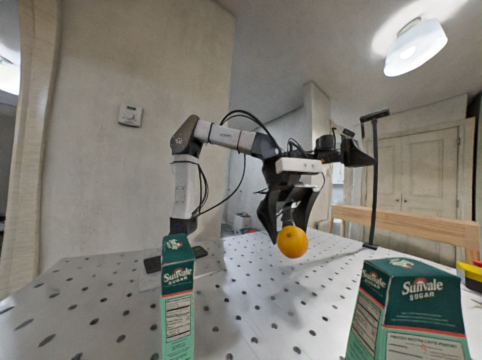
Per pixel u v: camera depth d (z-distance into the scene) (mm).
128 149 544
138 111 538
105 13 459
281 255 494
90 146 468
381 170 1817
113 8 471
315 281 343
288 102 1834
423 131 1409
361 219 1525
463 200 1172
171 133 638
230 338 192
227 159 3678
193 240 707
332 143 502
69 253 430
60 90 405
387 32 787
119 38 491
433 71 1011
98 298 231
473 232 819
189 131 369
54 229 408
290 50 1054
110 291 254
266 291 308
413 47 727
